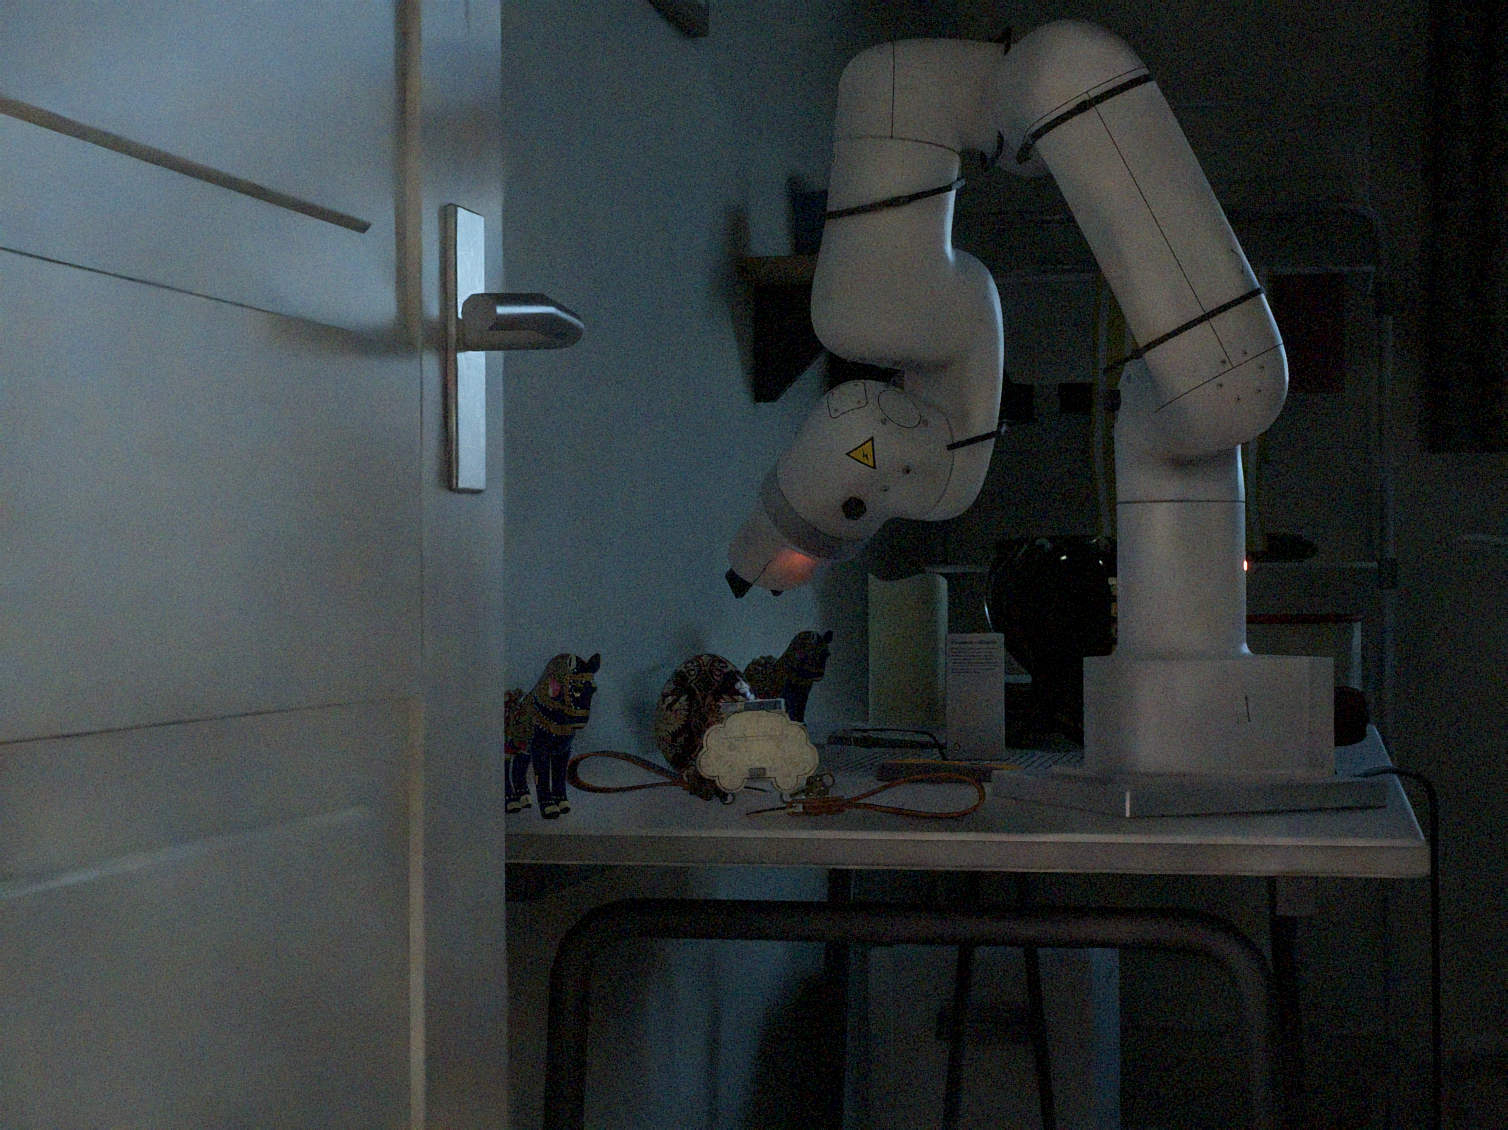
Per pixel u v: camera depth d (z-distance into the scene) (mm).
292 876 1038
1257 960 1499
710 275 2474
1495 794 3787
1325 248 3847
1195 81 3890
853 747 2210
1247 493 3213
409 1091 1170
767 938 1564
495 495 1267
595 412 2071
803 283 2640
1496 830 3786
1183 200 1504
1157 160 1502
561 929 1964
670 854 1479
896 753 2123
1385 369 3468
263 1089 1010
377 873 1136
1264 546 3198
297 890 1042
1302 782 1571
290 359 1036
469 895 1227
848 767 1963
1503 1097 3779
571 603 1999
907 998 2726
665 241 2302
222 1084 975
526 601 1884
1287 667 1594
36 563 843
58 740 869
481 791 1244
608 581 2105
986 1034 2692
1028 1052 2698
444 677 1198
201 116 966
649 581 2235
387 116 1156
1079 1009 2688
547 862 1498
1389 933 3458
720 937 1570
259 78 1015
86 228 891
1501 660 3787
